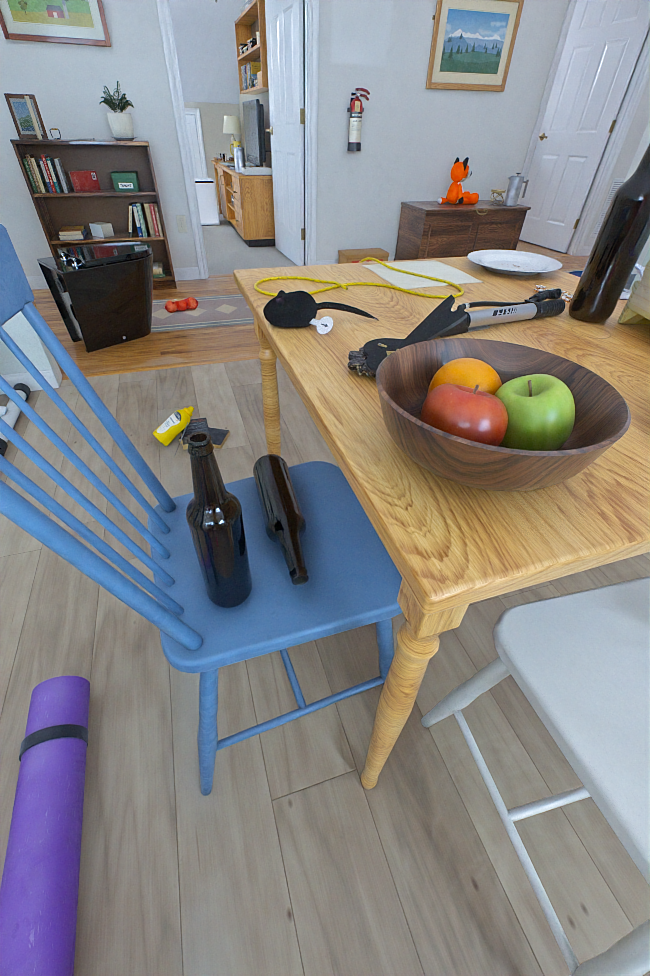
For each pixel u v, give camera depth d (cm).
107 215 306.2
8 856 66.9
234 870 73.3
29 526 32.8
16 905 61.8
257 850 75.4
